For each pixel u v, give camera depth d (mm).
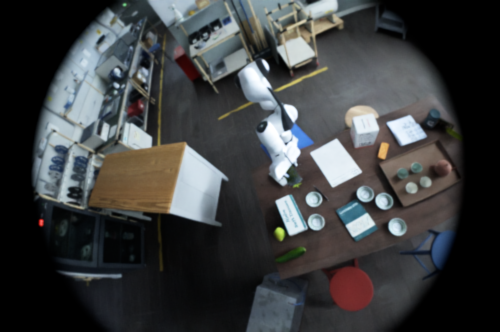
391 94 2056
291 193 1301
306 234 1165
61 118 2379
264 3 2559
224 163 2551
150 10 5657
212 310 1869
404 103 1958
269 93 940
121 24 4539
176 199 1546
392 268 1464
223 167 2532
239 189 2312
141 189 1636
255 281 1841
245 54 2961
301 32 2890
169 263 2268
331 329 1450
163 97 3800
